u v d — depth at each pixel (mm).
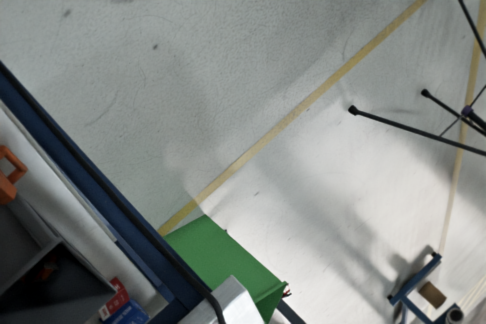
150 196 2764
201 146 2781
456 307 6400
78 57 2040
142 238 1162
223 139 2856
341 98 3317
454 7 3516
